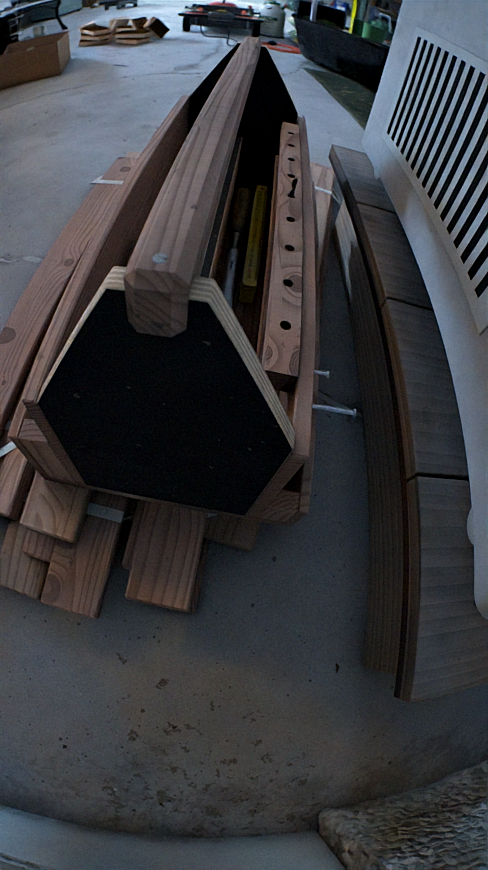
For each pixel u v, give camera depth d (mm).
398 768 387
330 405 562
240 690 434
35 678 426
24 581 448
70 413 259
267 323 302
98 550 429
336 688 435
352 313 603
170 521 423
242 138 493
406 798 348
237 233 528
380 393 500
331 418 555
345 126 920
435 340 368
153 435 268
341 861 260
